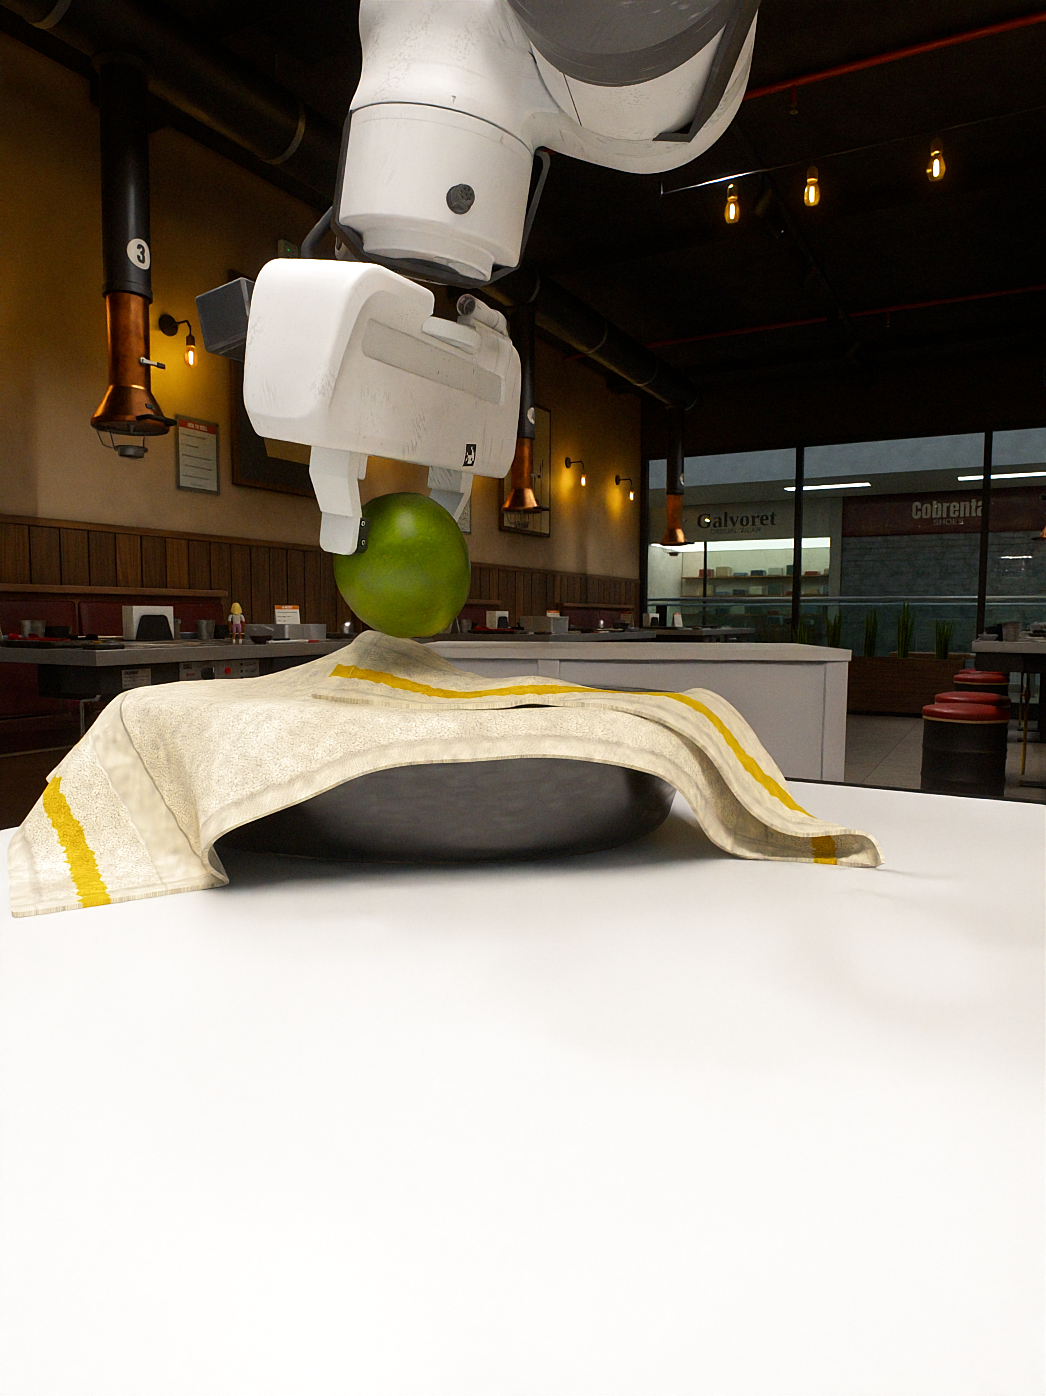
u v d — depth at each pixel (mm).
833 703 1935
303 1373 134
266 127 3029
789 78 3430
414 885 384
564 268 5234
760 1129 200
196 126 3785
